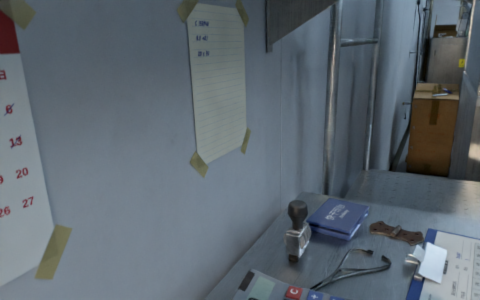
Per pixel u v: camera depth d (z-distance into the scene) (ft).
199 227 1.724
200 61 1.581
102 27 1.121
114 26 1.161
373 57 4.061
